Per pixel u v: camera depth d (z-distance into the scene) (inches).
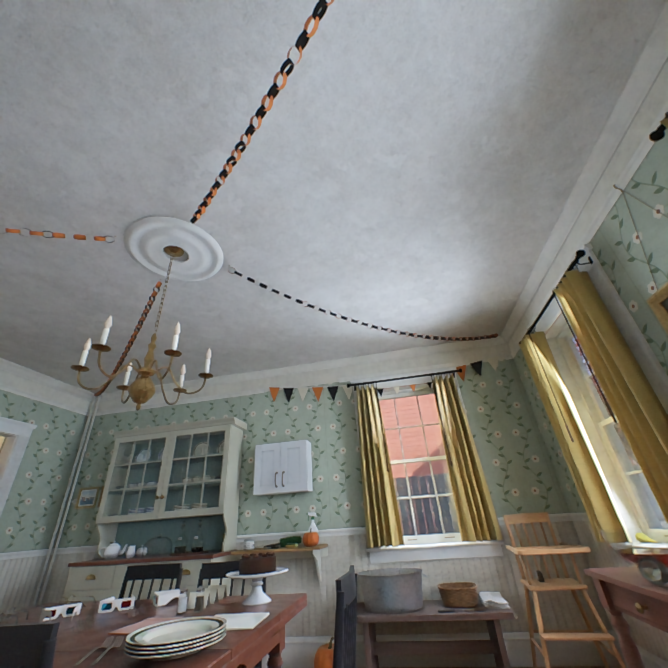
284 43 52.49
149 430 146.50
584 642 97.86
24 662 28.59
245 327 126.48
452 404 133.23
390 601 97.90
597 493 86.19
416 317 128.07
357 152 68.87
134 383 68.20
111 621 52.67
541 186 79.11
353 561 119.45
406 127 65.06
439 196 79.75
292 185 74.63
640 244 66.10
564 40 54.46
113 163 67.61
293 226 84.95
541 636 84.56
